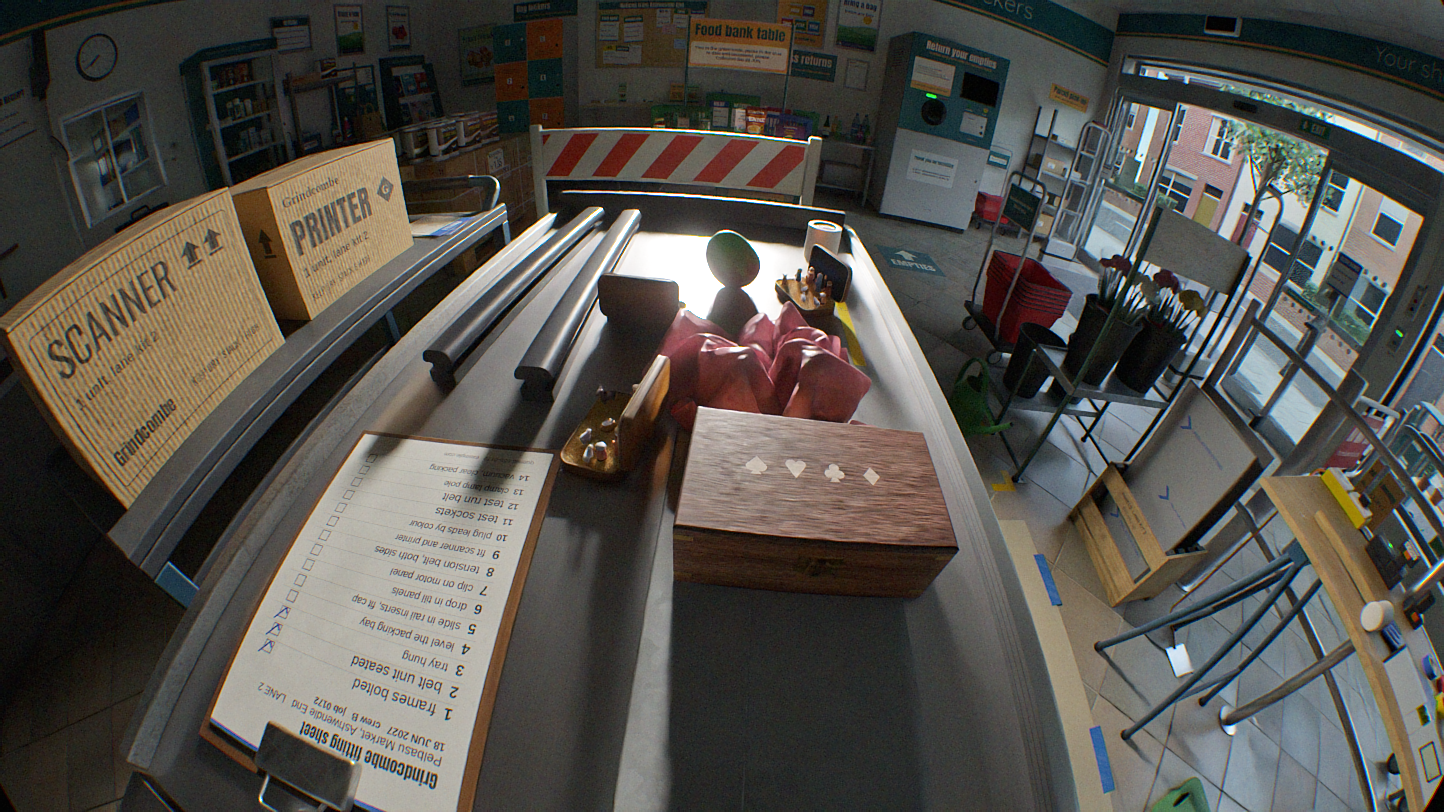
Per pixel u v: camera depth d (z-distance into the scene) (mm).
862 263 746
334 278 503
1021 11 3144
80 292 134
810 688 238
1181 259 907
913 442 321
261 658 179
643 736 209
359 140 2935
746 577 282
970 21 3363
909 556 253
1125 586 1023
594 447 371
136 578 691
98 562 633
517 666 232
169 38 958
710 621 271
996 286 2146
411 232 726
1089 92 3520
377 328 2052
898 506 272
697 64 2689
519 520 313
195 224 258
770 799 184
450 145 2210
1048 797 156
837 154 4527
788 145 1274
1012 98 3803
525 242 733
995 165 4243
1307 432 647
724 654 254
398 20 3131
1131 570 1058
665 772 193
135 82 862
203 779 99
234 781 111
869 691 235
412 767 164
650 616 271
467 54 3873
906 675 243
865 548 250
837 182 4392
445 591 258
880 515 266
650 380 353
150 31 788
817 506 270
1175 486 942
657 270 690
